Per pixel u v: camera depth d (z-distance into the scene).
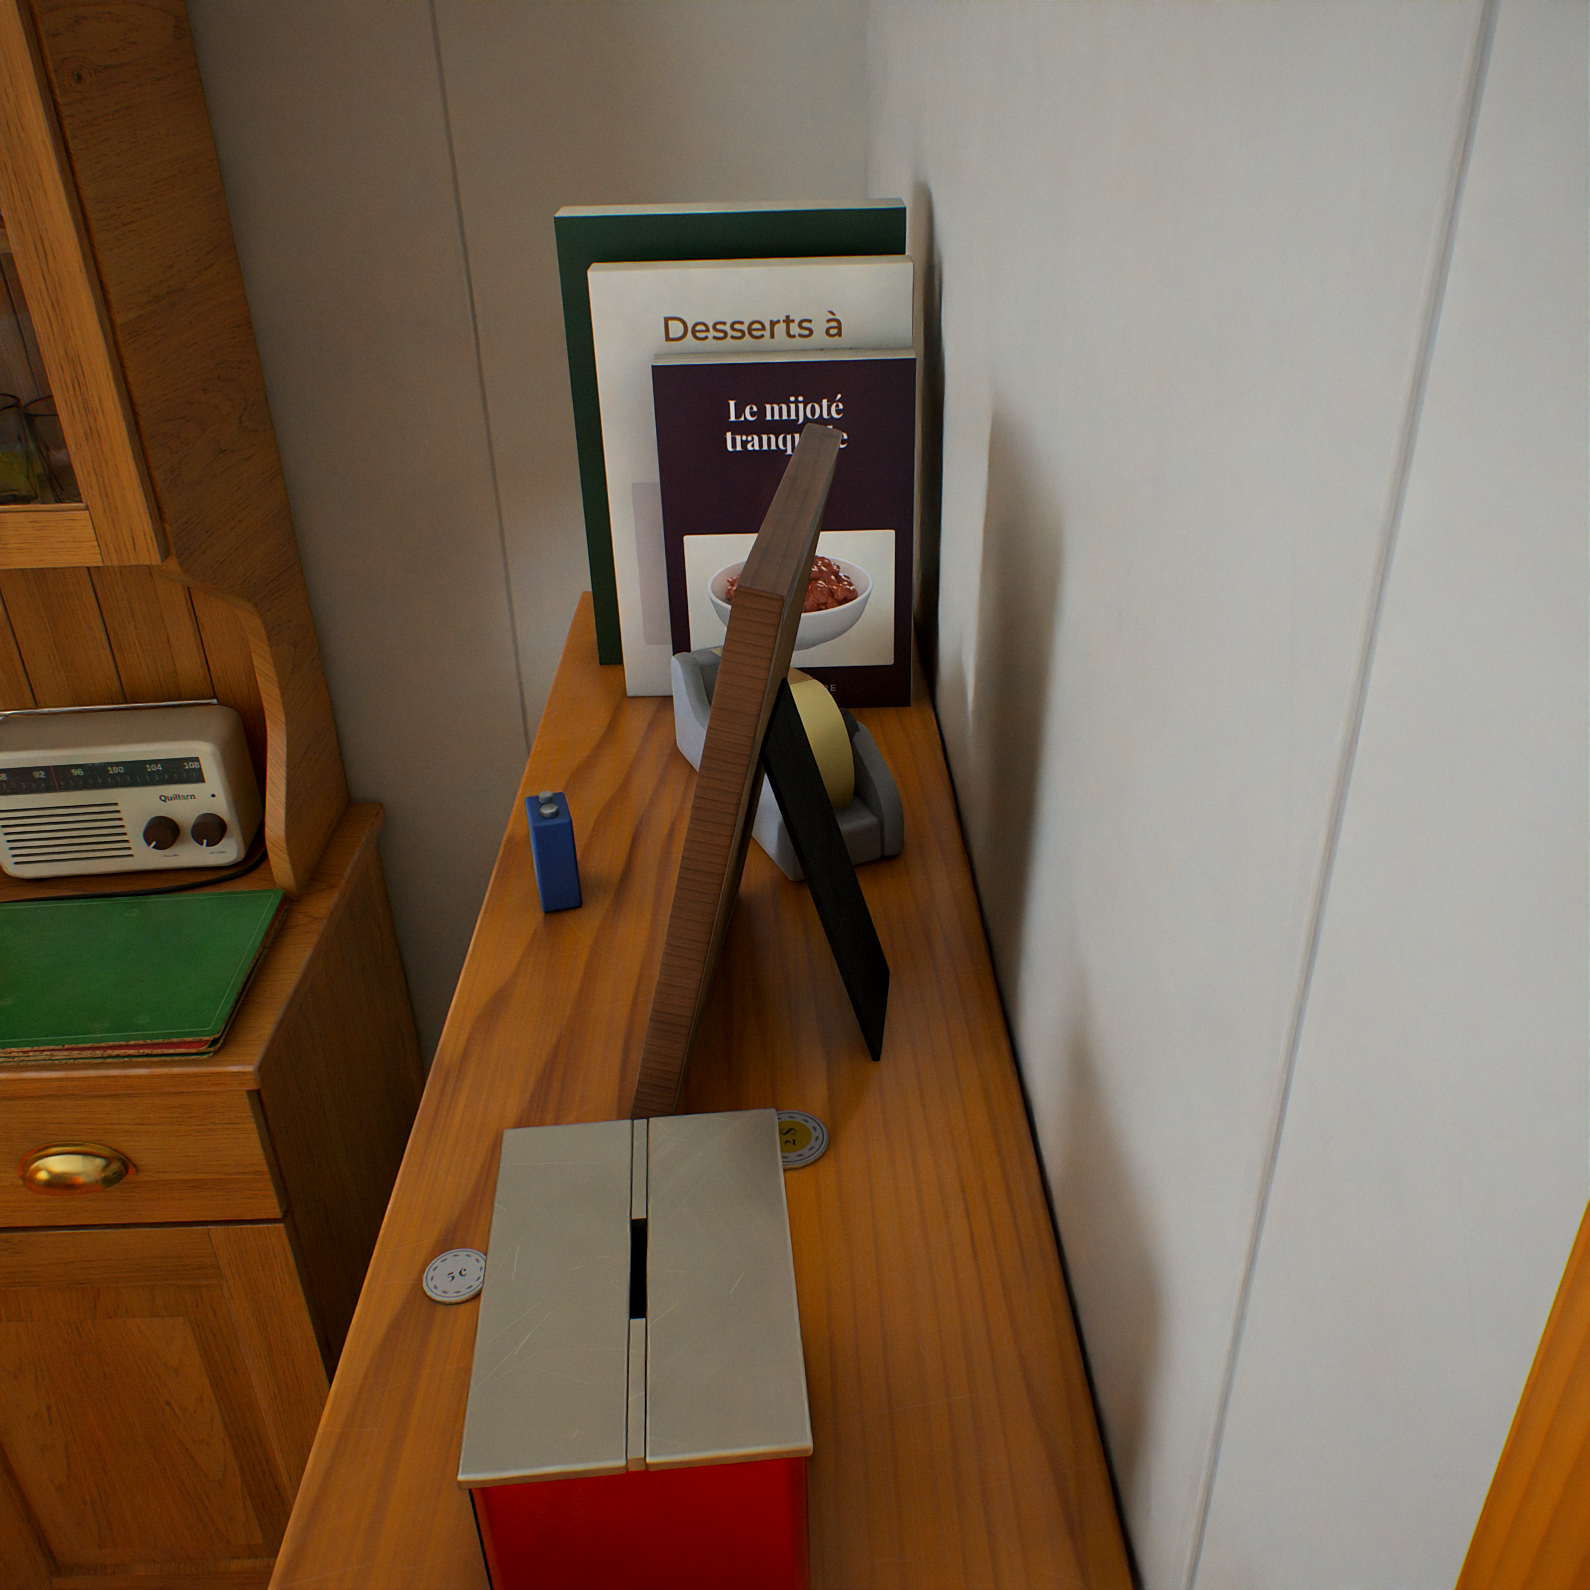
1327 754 0.217
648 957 0.590
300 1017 1.334
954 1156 0.485
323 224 1.295
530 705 1.539
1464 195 0.169
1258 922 0.252
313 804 1.447
